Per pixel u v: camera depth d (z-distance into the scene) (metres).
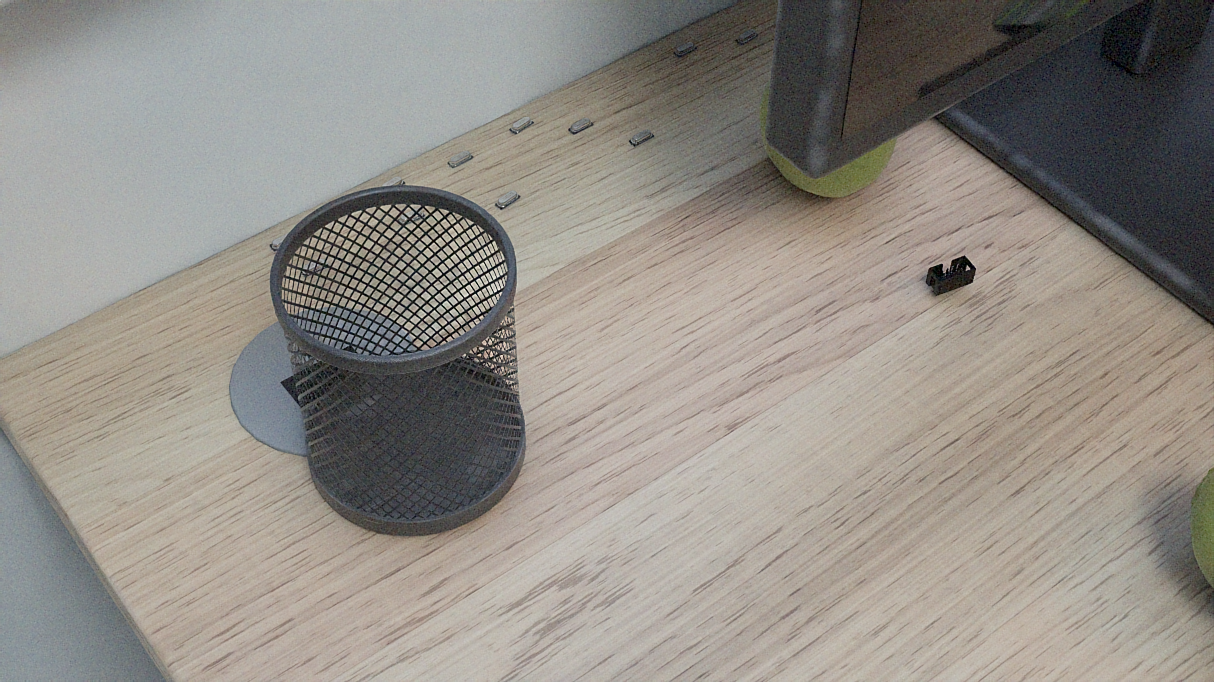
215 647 0.549
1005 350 0.641
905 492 0.594
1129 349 0.641
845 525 0.584
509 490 0.594
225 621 0.556
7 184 0.591
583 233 0.683
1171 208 0.678
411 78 0.688
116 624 0.793
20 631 0.751
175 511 0.587
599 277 0.666
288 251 0.542
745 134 0.726
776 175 0.708
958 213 0.693
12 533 0.707
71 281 0.639
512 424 0.611
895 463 0.603
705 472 0.600
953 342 0.643
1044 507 0.590
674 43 0.769
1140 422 0.617
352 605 0.561
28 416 0.616
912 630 0.555
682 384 0.628
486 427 0.610
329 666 0.545
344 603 0.561
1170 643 0.552
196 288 0.661
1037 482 0.598
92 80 0.586
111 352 0.638
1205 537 0.539
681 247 0.678
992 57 0.575
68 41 0.569
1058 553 0.577
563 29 0.729
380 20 0.656
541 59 0.732
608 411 0.619
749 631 0.555
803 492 0.594
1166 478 0.599
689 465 0.602
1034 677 0.543
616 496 0.593
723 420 0.617
